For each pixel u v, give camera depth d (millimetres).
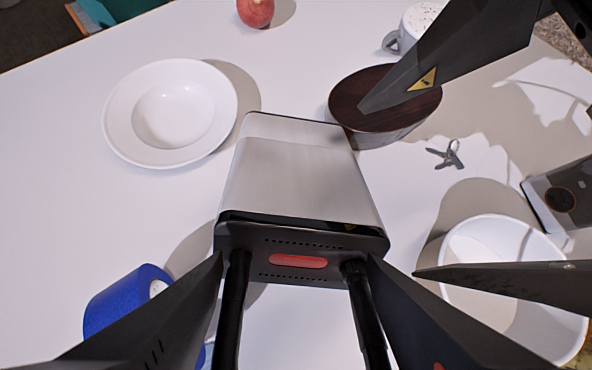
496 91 463
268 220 110
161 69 417
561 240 366
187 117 417
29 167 384
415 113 367
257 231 109
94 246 345
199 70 419
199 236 353
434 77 125
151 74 414
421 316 73
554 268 80
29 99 429
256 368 299
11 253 338
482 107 449
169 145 391
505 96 460
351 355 307
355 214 122
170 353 71
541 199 365
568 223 336
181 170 389
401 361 84
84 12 803
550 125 439
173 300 75
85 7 709
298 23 514
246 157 145
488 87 466
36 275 329
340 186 138
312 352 307
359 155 407
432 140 421
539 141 426
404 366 82
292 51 486
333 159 159
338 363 303
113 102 388
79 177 380
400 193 385
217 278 103
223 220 107
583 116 448
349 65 477
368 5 540
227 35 496
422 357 73
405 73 116
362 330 99
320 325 317
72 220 357
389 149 413
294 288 332
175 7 521
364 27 515
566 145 425
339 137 185
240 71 464
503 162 410
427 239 361
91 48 474
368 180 392
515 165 408
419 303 75
